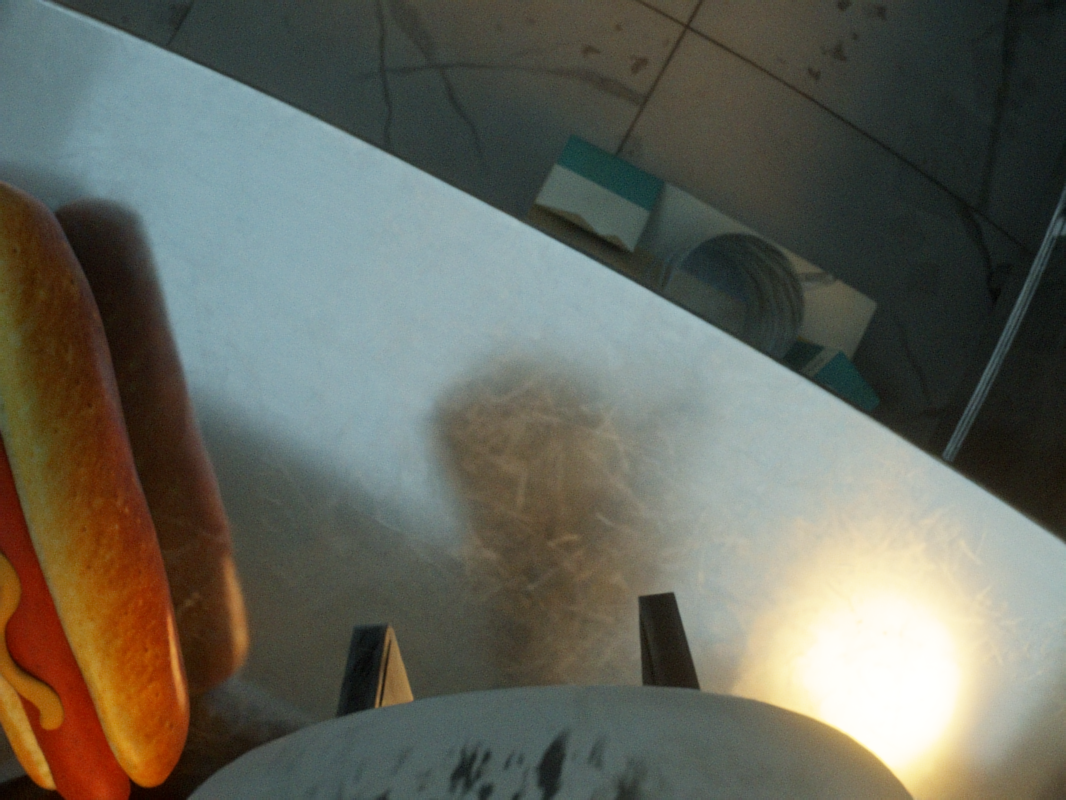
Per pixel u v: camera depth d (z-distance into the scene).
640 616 0.092
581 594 0.205
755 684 0.210
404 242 0.192
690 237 0.835
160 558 0.182
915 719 0.213
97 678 0.160
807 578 0.206
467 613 0.205
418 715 0.061
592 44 0.989
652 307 0.195
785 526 0.204
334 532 0.201
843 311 0.849
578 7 0.982
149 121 0.186
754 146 1.012
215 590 0.203
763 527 0.204
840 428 0.201
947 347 1.055
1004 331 0.903
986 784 0.218
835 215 1.027
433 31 0.982
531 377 0.197
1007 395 0.853
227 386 0.196
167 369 0.194
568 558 0.204
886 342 1.052
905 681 0.211
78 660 0.159
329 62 0.984
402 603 0.204
